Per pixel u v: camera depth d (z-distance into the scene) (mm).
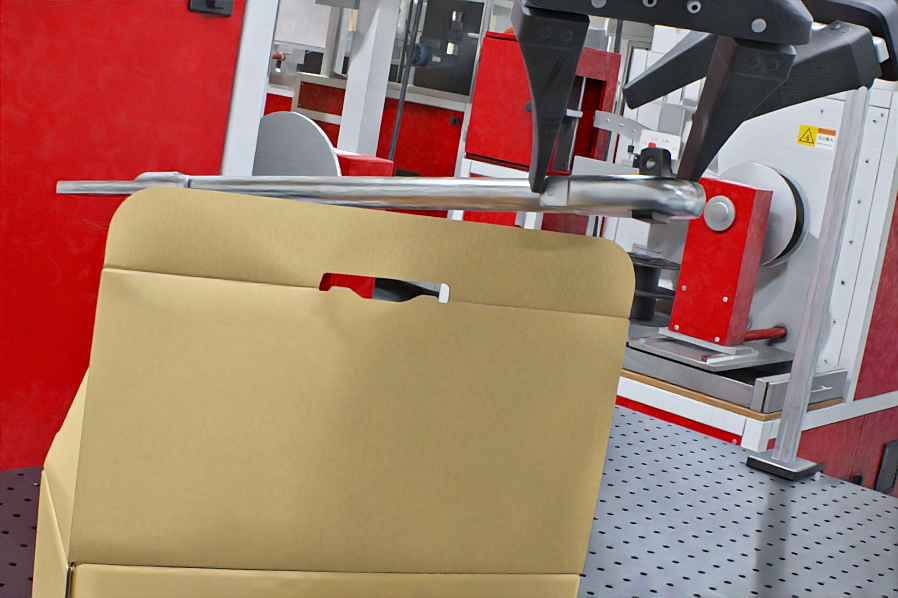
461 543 587
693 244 2777
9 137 1141
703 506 1248
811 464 1420
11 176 1152
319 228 541
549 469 597
